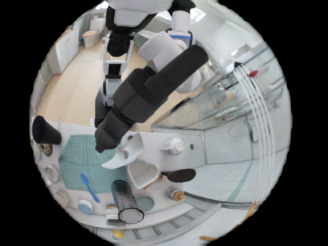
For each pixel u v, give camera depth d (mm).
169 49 107
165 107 1640
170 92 113
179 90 166
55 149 182
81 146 267
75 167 220
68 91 863
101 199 221
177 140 409
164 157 431
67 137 240
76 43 728
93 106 1053
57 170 152
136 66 1660
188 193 523
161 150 415
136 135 340
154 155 412
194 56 89
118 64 468
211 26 1172
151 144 424
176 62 95
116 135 157
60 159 184
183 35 225
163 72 101
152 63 120
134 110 140
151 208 278
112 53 363
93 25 770
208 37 1572
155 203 319
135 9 129
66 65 832
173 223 215
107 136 147
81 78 1028
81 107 952
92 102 1058
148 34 1562
